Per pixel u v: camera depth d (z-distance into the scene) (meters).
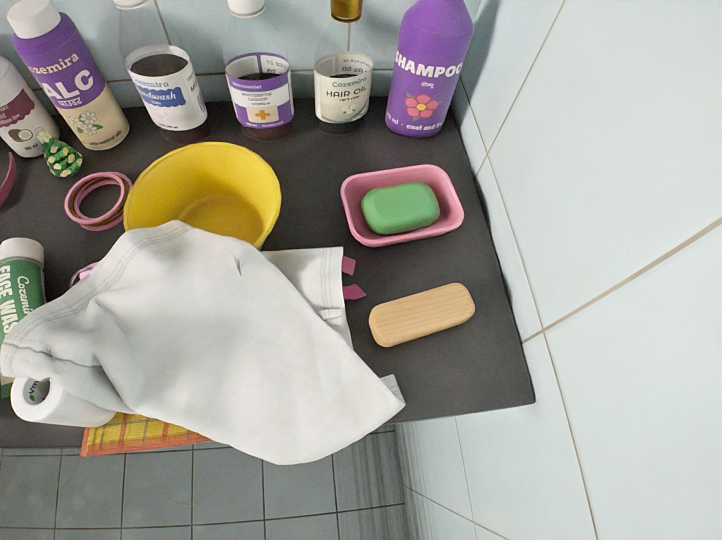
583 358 0.274
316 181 0.426
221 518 0.976
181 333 0.304
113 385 0.280
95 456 1.010
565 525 0.297
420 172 0.416
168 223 0.337
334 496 1.025
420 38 0.348
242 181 0.390
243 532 0.966
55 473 0.977
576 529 0.282
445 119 0.486
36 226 0.376
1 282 0.307
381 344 0.330
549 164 0.301
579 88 0.256
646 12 0.190
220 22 0.381
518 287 0.366
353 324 0.358
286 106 0.410
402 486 1.048
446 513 0.639
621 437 0.236
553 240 0.304
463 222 0.418
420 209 0.387
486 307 0.376
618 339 0.238
